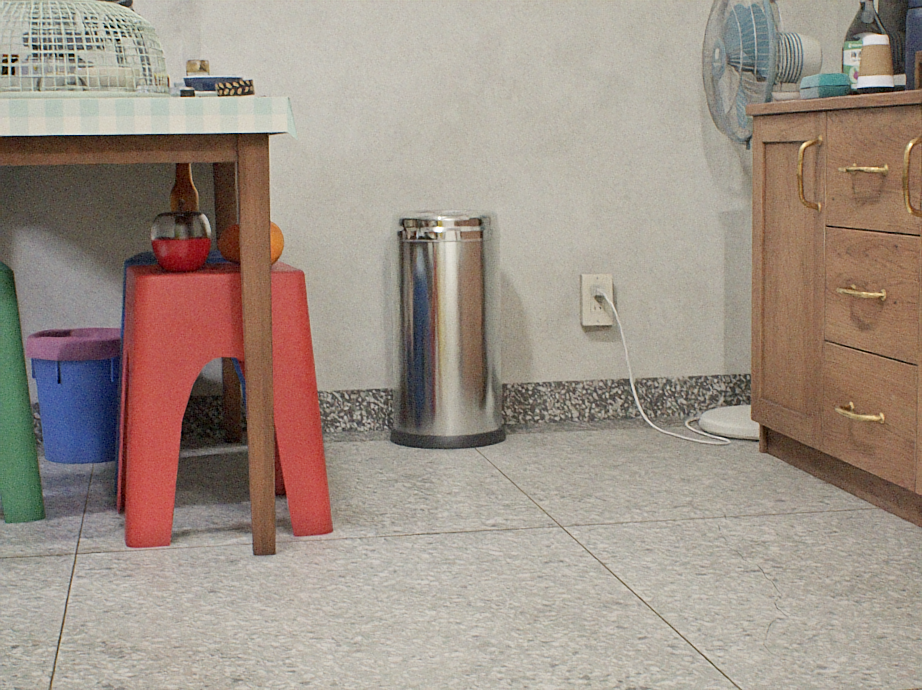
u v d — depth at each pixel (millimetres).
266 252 2659
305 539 2832
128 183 3770
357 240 3879
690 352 4059
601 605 2395
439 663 2135
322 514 2862
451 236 3616
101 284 3785
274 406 2833
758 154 3458
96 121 2551
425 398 3670
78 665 2150
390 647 2207
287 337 2834
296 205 3844
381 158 3867
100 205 3764
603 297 3965
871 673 2068
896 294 2836
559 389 4008
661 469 3402
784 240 3353
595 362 4018
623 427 3922
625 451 3610
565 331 3996
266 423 2693
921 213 2701
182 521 2986
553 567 2617
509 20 3884
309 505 2854
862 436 2995
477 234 3638
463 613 2364
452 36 3864
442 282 3629
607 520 2942
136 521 2786
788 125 3290
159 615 2378
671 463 3465
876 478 3017
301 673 2103
